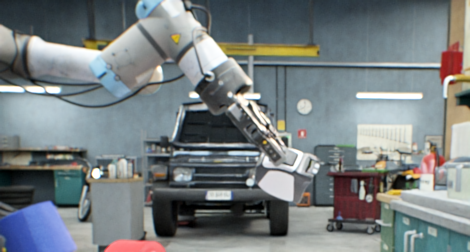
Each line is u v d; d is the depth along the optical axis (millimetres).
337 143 13268
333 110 13173
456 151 3231
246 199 7259
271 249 6776
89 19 7530
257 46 7789
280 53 7822
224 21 12765
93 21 7615
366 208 8303
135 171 12895
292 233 8281
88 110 12765
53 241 691
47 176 12862
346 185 8445
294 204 13356
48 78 12627
